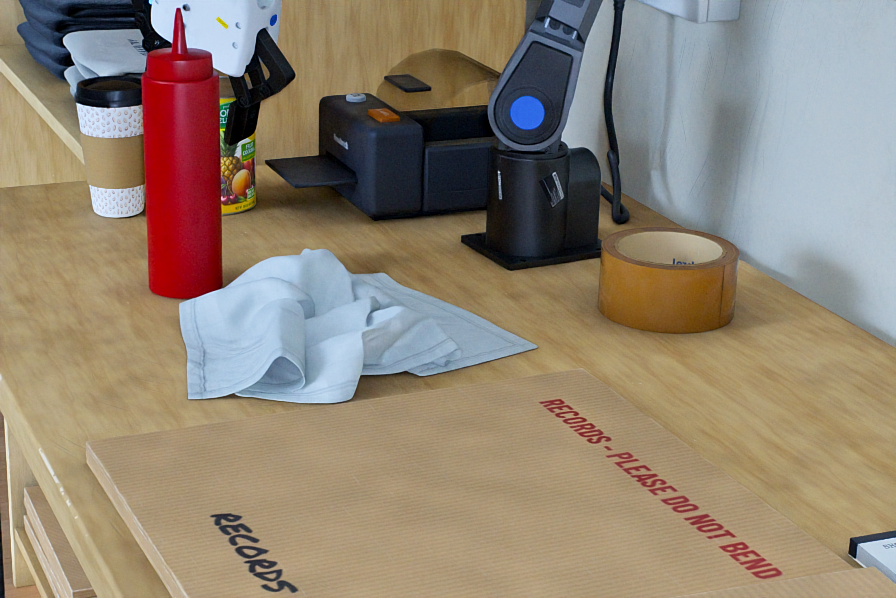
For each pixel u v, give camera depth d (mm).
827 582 824
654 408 1195
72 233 1497
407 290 1389
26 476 2727
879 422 1184
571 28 1404
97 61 2096
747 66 1489
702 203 1576
